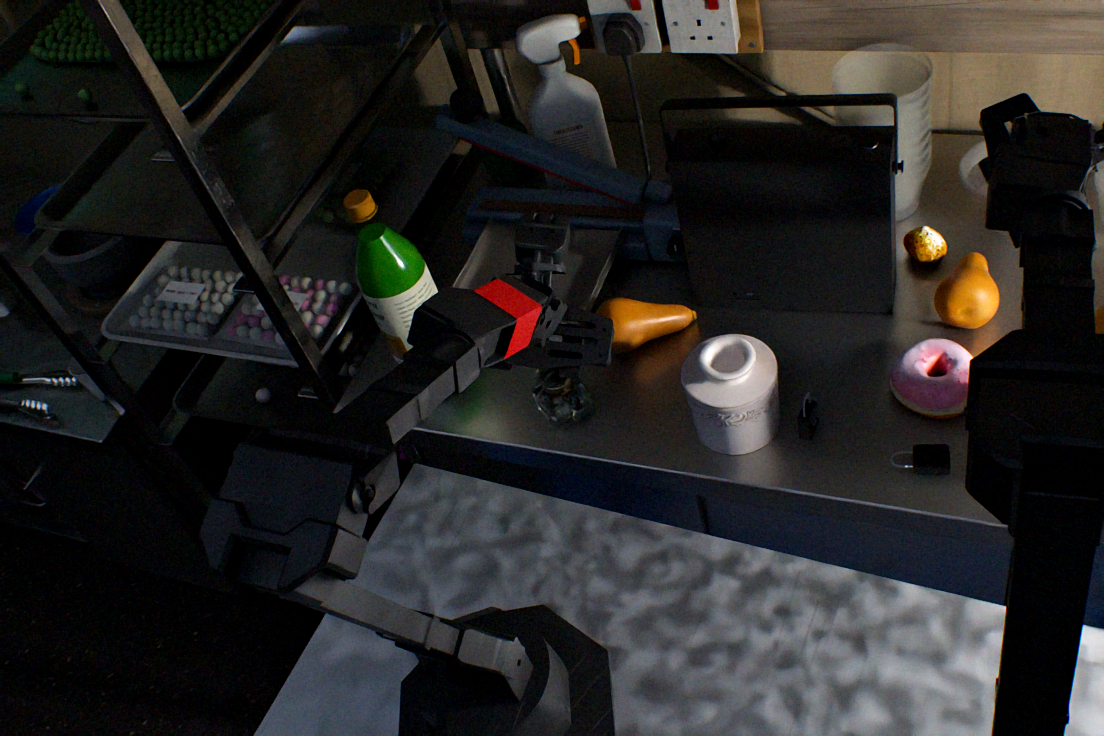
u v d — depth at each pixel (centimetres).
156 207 146.7
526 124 166.7
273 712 107.3
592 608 106.7
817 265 123.6
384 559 116.5
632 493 136.6
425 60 179.6
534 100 144.6
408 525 118.8
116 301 192.5
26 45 142.2
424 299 123.5
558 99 143.5
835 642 98.3
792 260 124.0
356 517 66.6
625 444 122.9
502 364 106.8
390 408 74.6
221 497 68.1
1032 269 70.4
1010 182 75.8
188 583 234.2
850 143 112.8
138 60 105.8
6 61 139.9
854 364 122.6
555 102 143.6
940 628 96.8
